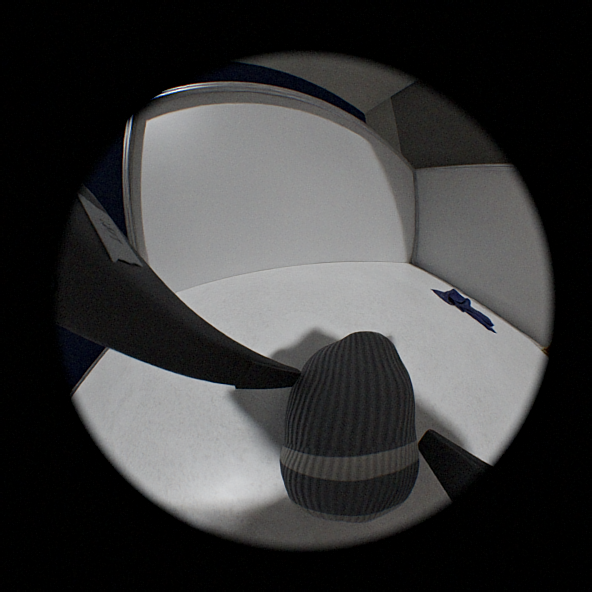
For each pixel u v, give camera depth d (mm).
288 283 246
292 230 298
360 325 145
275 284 243
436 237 351
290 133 123
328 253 363
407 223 418
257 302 189
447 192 164
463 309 142
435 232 345
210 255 247
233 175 163
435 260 406
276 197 239
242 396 72
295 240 314
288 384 54
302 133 129
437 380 57
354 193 286
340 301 191
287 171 203
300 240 318
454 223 214
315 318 158
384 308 173
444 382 51
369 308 174
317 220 304
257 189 210
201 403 54
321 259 365
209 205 182
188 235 193
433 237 370
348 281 256
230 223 232
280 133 117
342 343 66
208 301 192
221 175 149
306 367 67
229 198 196
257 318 157
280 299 196
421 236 446
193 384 67
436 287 268
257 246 287
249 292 217
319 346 121
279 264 330
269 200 237
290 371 52
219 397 65
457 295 183
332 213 305
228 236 246
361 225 352
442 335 103
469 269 211
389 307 175
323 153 186
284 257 326
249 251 285
